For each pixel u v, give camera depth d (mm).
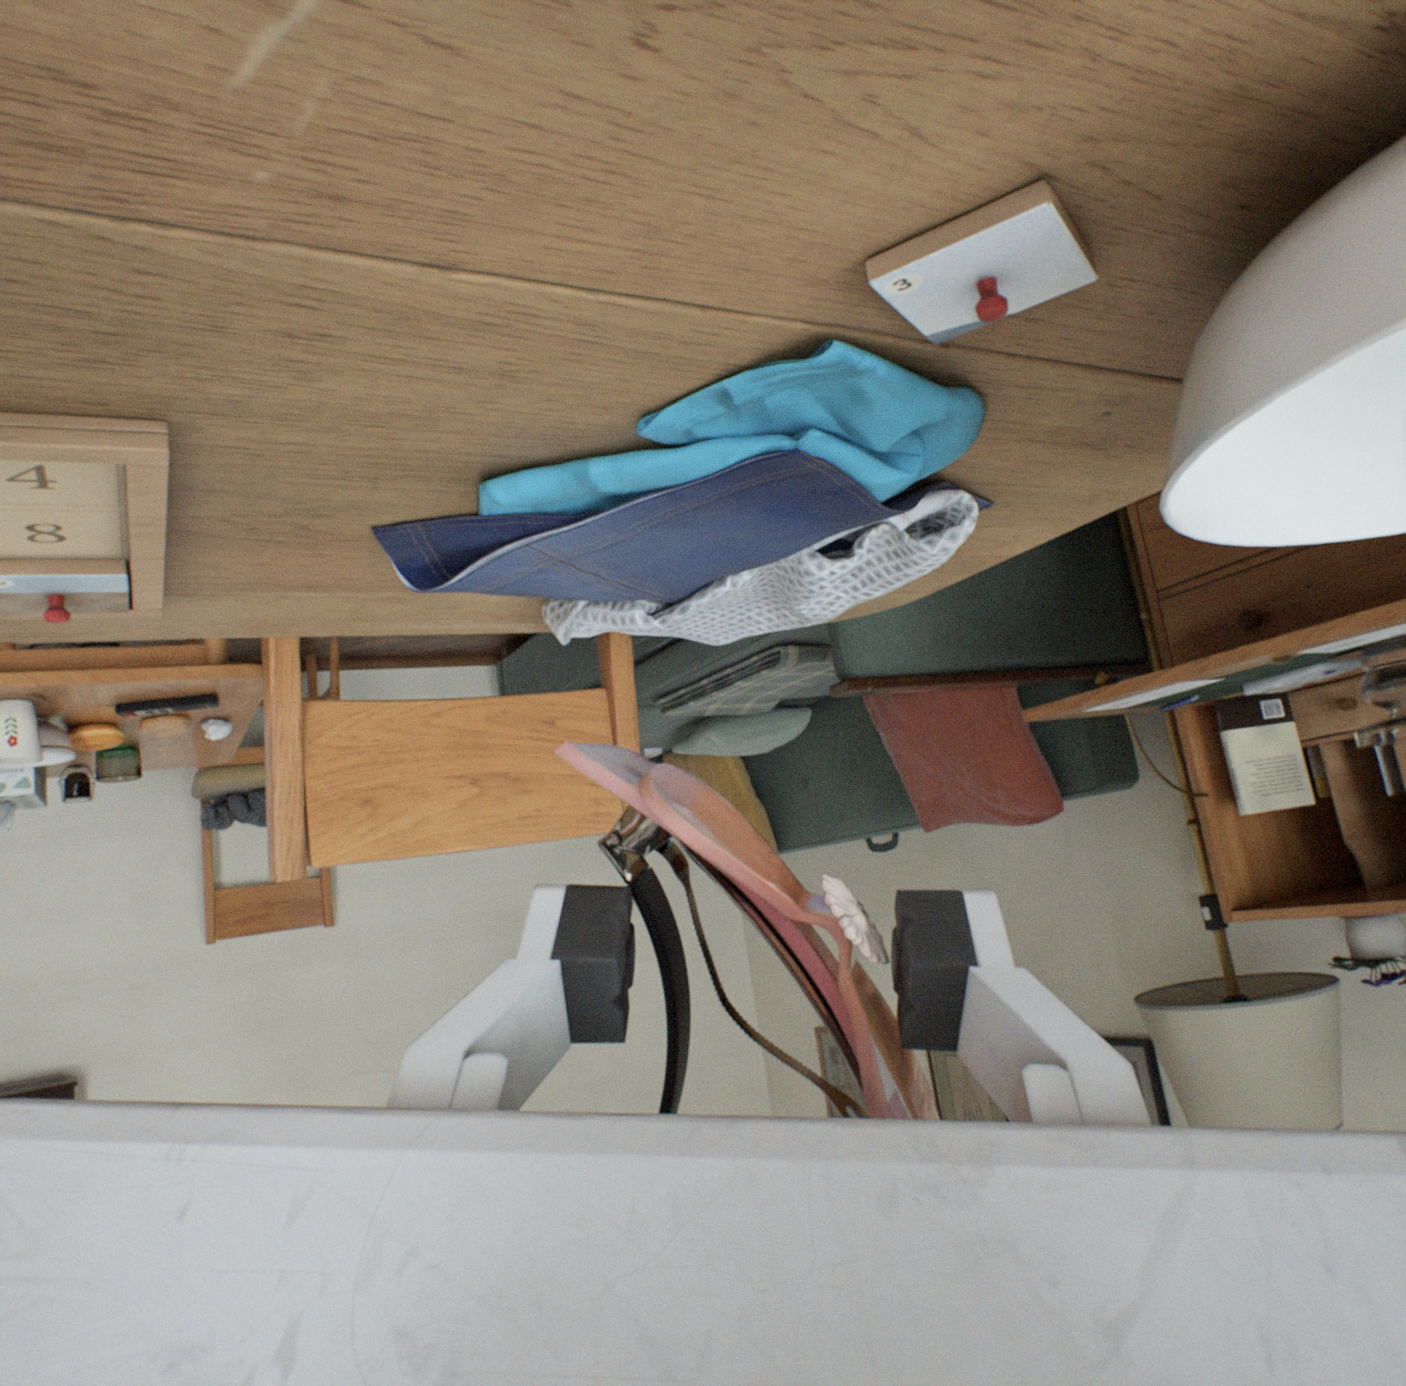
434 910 3744
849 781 3352
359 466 459
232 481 455
